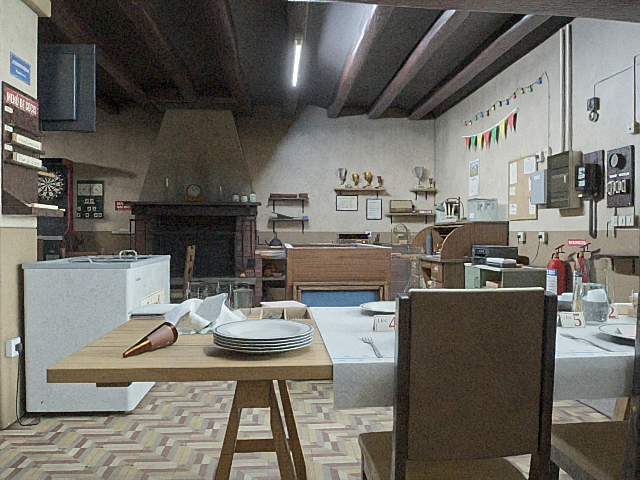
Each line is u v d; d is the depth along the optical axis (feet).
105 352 3.739
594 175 12.160
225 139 22.868
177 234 23.923
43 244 22.590
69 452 7.494
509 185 16.982
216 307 4.700
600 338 4.224
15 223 8.716
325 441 8.005
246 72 19.179
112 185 23.924
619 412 6.065
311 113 24.672
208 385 10.941
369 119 24.921
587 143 12.690
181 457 7.387
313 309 5.876
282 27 14.952
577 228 13.142
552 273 13.506
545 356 3.387
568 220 13.559
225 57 16.084
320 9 13.923
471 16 14.386
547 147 14.423
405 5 9.889
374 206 24.992
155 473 6.877
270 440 5.812
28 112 9.070
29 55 9.151
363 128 24.904
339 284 11.663
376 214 25.008
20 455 7.354
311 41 16.233
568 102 13.372
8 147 8.392
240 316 5.031
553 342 3.370
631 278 11.074
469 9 10.013
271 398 3.637
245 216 22.244
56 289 8.796
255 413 9.252
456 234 16.984
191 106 22.427
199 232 22.006
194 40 16.294
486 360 3.345
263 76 20.125
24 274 8.761
